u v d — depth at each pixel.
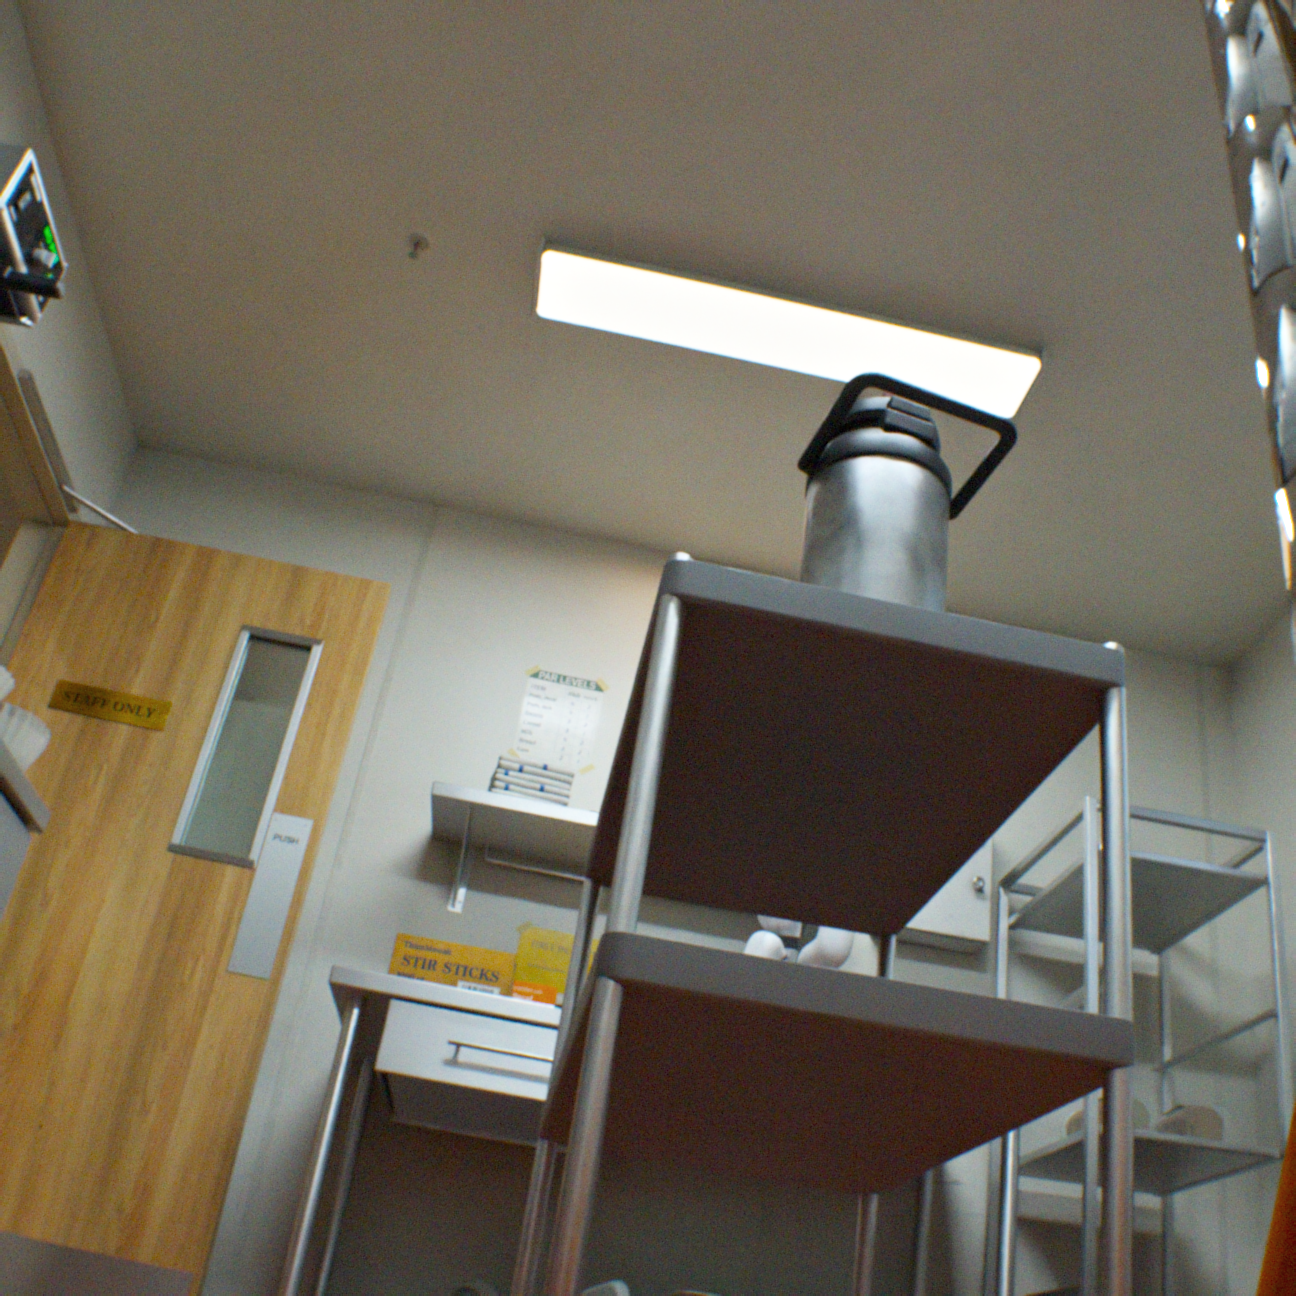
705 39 2.566
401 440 3.799
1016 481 3.579
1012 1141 2.718
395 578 3.909
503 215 3.030
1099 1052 1.050
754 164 2.812
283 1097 3.168
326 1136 2.524
